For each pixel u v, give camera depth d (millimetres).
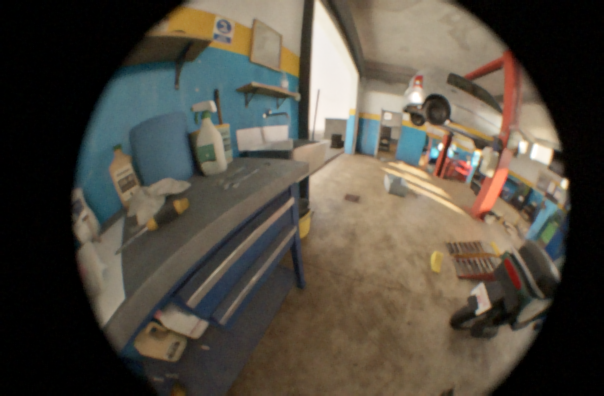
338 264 1118
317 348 573
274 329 652
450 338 454
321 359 514
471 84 1022
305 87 1103
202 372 219
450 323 478
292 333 644
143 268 82
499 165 1080
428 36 996
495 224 1580
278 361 481
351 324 703
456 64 1429
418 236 1400
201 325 406
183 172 339
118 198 168
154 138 195
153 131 182
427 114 1842
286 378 397
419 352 457
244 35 350
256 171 372
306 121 1324
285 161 479
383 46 2208
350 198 2098
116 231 100
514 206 2857
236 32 293
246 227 312
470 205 2239
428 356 412
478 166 4762
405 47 1884
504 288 218
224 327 254
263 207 368
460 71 1617
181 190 280
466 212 1936
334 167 3448
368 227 1533
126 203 176
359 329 670
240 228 303
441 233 1432
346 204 1935
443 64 1818
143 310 54
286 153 708
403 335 588
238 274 304
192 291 157
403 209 1893
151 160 215
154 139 196
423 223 1612
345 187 2421
